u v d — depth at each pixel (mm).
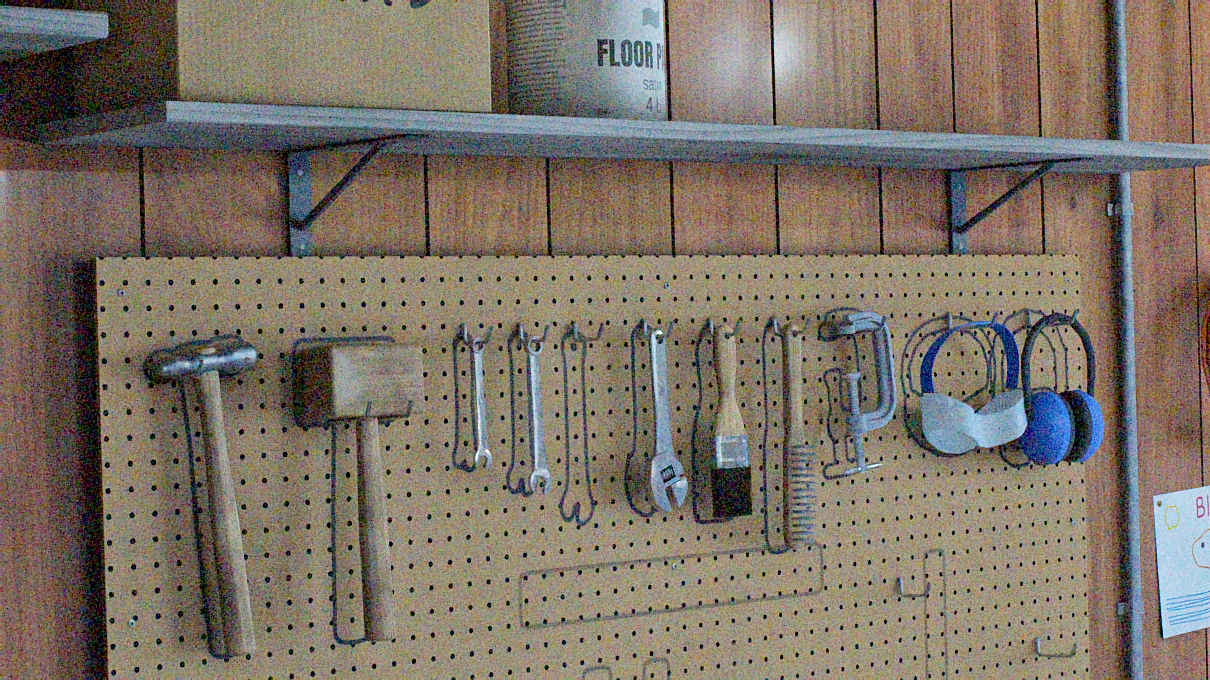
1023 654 3266
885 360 3059
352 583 2611
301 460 2574
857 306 3083
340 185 2535
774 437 2992
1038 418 3196
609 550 2829
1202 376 3555
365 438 2568
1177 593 3508
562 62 2594
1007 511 3250
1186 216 3536
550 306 2781
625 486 2845
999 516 3241
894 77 3167
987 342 3231
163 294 2475
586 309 2813
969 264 3211
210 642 2502
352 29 2351
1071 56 3385
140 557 2455
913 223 3185
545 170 2813
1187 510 3527
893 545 3117
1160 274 3497
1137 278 3465
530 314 2763
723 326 2904
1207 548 3554
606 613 2825
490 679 2721
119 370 2443
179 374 2453
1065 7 3379
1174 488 3510
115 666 2435
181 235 2519
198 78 2257
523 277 2758
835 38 3103
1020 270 3273
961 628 3193
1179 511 3515
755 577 2969
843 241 3107
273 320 2555
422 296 2672
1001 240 3291
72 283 2442
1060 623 3313
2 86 2397
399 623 2647
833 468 3053
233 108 2257
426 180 2711
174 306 2483
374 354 2559
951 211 3224
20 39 2133
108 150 2468
